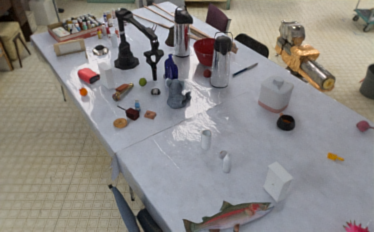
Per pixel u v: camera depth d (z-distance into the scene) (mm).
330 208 1527
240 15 5074
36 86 3534
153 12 3299
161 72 2428
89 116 2027
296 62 3433
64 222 2266
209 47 2582
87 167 2655
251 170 1702
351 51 4212
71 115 3162
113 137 1884
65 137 2924
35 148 2814
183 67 2486
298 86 2304
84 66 2483
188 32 2480
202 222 1433
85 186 2507
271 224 1460
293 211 1513
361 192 1600
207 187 1614
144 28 2140
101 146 2841
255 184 1632
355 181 1653
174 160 1751
